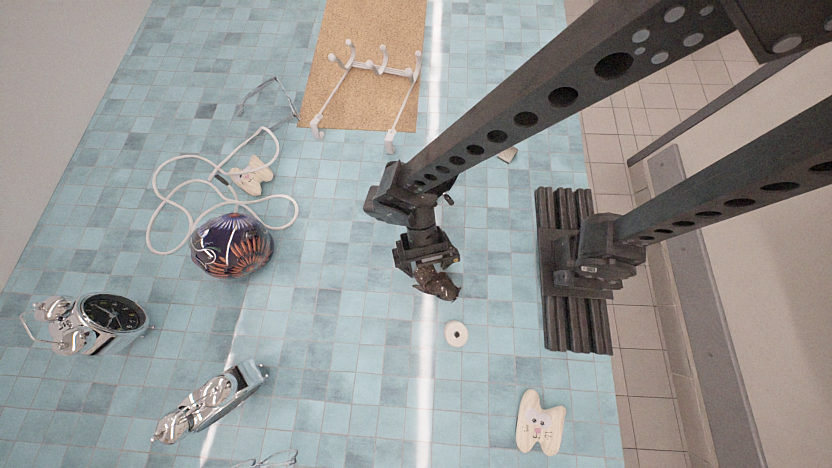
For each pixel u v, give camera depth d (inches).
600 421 19.01
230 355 20.66
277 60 29.51
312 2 32.15
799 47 3.52
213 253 18.71
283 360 20.50
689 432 43.89
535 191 24.03
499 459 18.44
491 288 21.87
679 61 68.48
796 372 31.69
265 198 24.30
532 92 6.02
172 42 30.55
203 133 26.79
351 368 20.27
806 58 31.74
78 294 22.23
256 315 21.52
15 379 20.39
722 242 40.16
